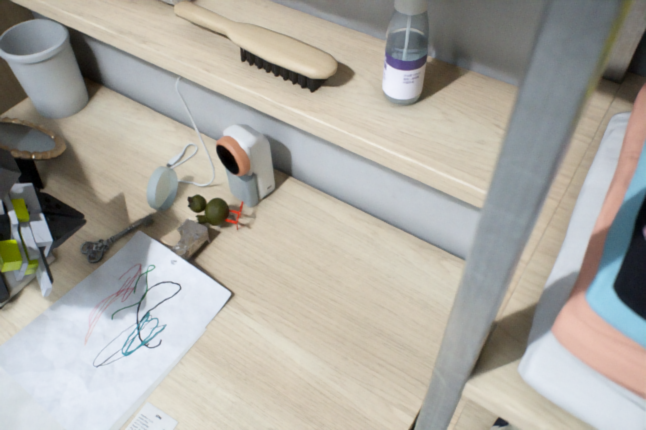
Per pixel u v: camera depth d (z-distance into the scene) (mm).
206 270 883
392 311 829
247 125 904
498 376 352
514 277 398
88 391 762
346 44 686
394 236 916
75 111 1127
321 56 616
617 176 363
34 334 816
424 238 913
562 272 372
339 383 761
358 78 643
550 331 345
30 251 659
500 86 628
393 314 826
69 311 841
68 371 781
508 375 353
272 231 929
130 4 757
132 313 836
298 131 915
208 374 774
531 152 204
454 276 865
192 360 788
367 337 803
